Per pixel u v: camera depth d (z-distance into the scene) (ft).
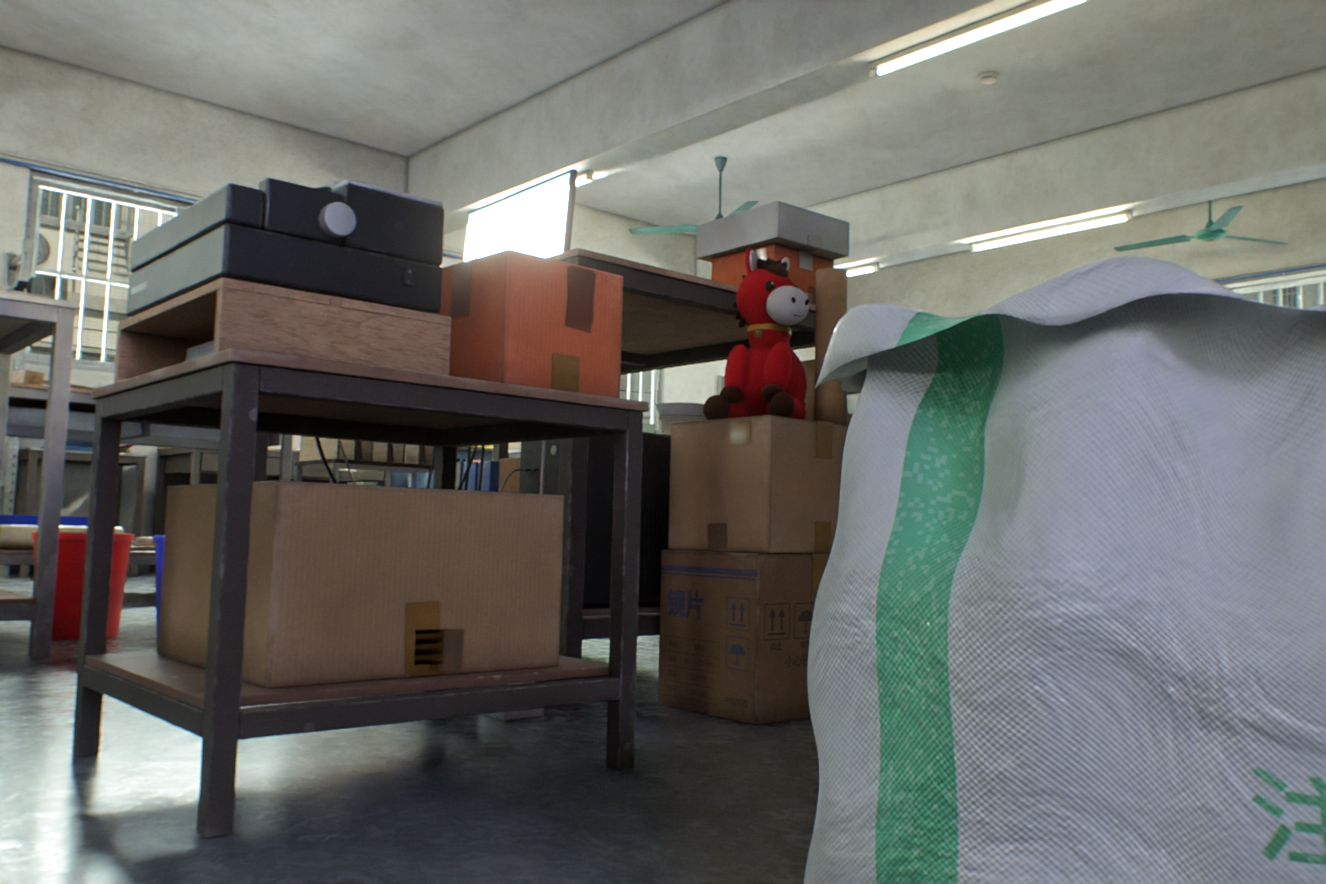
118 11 19.820
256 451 10.513
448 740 5.570
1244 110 21.932
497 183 24.057
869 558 2.196
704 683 6.593
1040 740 1.866
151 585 18.251
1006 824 1.894
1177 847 1.806
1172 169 22.934
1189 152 22.694
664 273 7.273
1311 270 27.162
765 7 18.189
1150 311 1.993
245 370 3.900
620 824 4.049
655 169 27.739
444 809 4.202
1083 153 24.469
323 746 5.339
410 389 4.337
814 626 2.337
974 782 1.923
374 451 17.528
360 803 4.260
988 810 1.908
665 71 20.014
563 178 8.590
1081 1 14.422
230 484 3.844
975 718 1.921
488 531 4.816
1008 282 33.500
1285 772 1.749
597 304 5.173
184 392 4.244
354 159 26.307
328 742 5.441
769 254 8.353
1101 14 19.028
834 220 8.586
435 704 4.341
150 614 12.603
